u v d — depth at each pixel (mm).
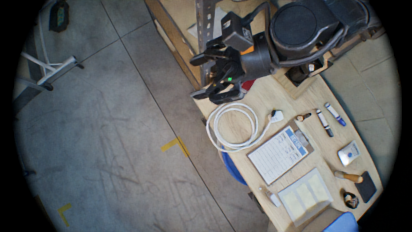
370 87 558
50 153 1480
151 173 1470
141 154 1496
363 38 413
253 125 692
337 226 540
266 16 208
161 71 1629
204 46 536
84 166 1468
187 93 1595
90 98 1577
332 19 169
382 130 582
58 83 1600
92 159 1481
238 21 227
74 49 1666
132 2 1765
